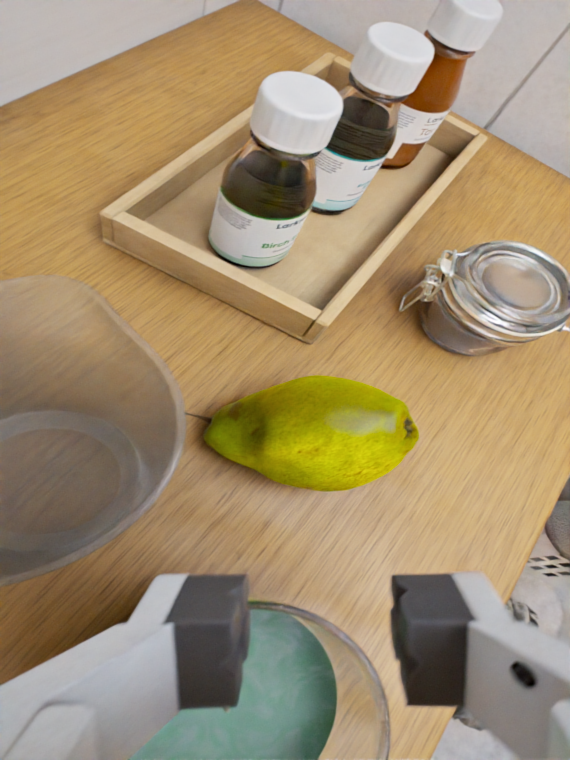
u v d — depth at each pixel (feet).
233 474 0.833
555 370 1.103
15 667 0.659
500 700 0.232
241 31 1.306
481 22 0.879
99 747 0.215
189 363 0.894
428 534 0.875
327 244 1.065
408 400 0.976
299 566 0.800
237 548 0.787
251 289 0.879
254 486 0.834
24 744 0.172
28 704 0.190
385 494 0.886
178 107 1.140
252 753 0.541
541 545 3.407
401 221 1.038
